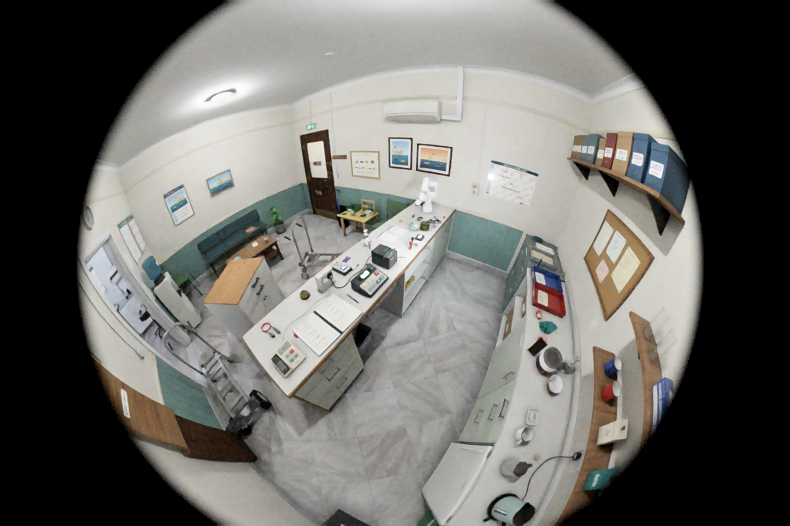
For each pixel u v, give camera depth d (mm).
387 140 2571
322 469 910
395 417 1375
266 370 880
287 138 3364
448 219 2434
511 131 1590
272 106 2555
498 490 336
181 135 1303
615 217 686
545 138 1379
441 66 1415
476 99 1549
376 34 752
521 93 1198
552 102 1034
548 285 1417
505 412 753
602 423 223
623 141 317
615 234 689
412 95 1915
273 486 612
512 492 295
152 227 1439
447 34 674
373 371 1754
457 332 2092
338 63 1320
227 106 1488
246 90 1274
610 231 757
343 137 2920
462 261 3126
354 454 1071
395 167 2784
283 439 1078
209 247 2667
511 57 752
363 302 1333
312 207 4645
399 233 2070
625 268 542
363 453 1085
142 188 1003
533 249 1866
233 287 1591
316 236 3841
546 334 1038
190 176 1869
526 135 1508
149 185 1128
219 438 657
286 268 3032
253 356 965
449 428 1250
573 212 1534
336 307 1281
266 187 3509
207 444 470
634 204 455
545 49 385
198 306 2209
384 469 964
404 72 1699
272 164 3379
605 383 359
